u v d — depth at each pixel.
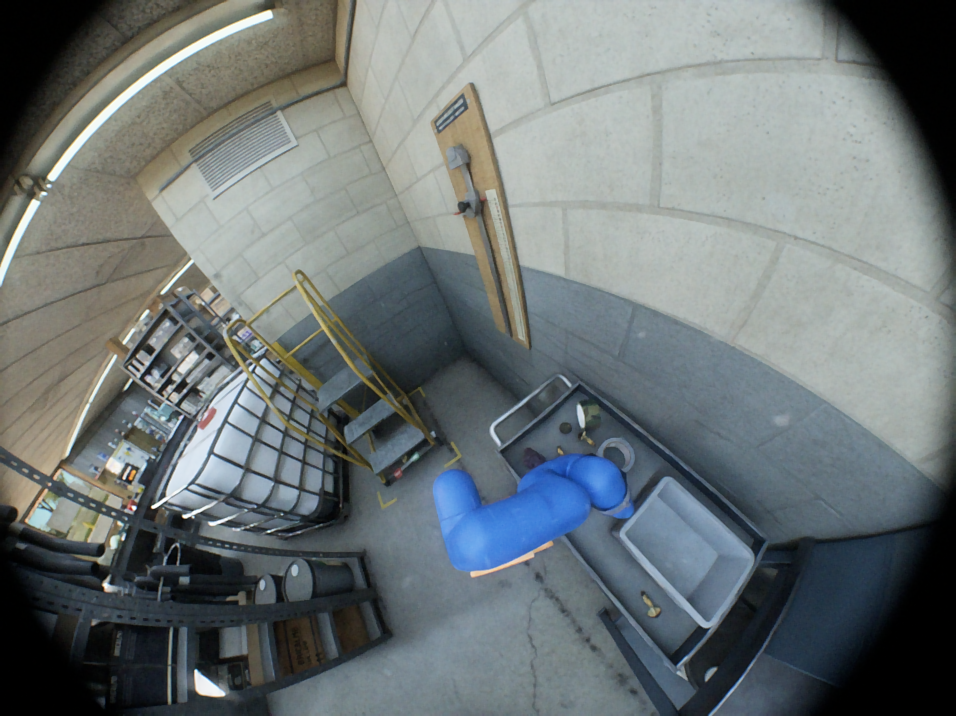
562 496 0.227
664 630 0.164
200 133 0.381
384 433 1.832
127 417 1.924
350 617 0.649
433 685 0.424
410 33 0.253
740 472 0.258
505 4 0.121
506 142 0.379
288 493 0.965
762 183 0.091
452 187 0.675
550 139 0.299
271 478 0.897
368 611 0.726
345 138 0.837
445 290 1.592
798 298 0.105
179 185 0.445
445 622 0.696
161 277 1.159
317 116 0.685
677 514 0.329
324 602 0.574
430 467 1.470
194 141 0.380
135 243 0.533
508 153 0.399
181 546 0.633
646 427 0.531
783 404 0.155
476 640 0.598
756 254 0.139
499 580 0.821
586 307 0.525
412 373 2.040
